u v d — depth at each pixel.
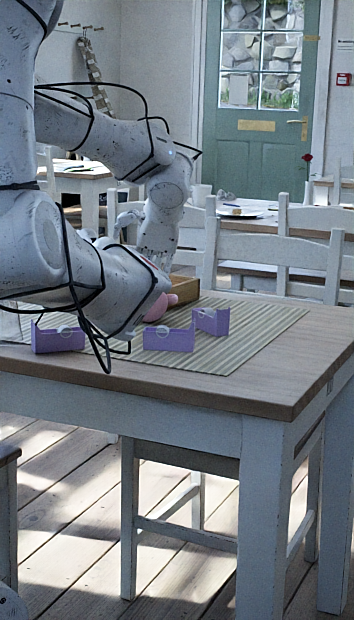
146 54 7.027
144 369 1.554
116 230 1.757
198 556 2.408
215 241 2.339
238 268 3.964
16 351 1.634
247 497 1.486
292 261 2.265
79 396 1.584
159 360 1.599
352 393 1.998
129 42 7.063
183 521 2.600
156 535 2.514
